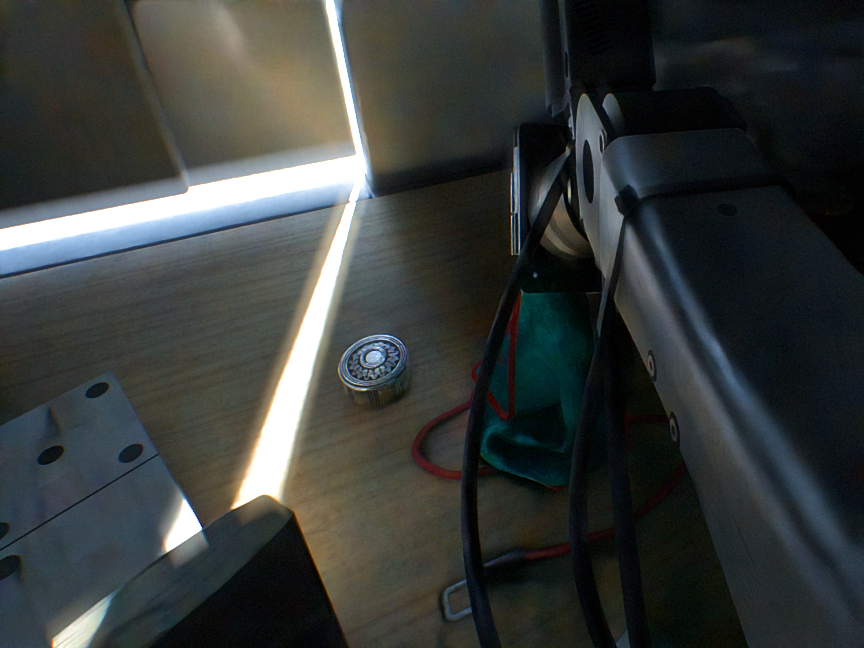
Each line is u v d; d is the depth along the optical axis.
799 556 0.101
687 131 0.224
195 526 0.478
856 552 0.094
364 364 0.660
